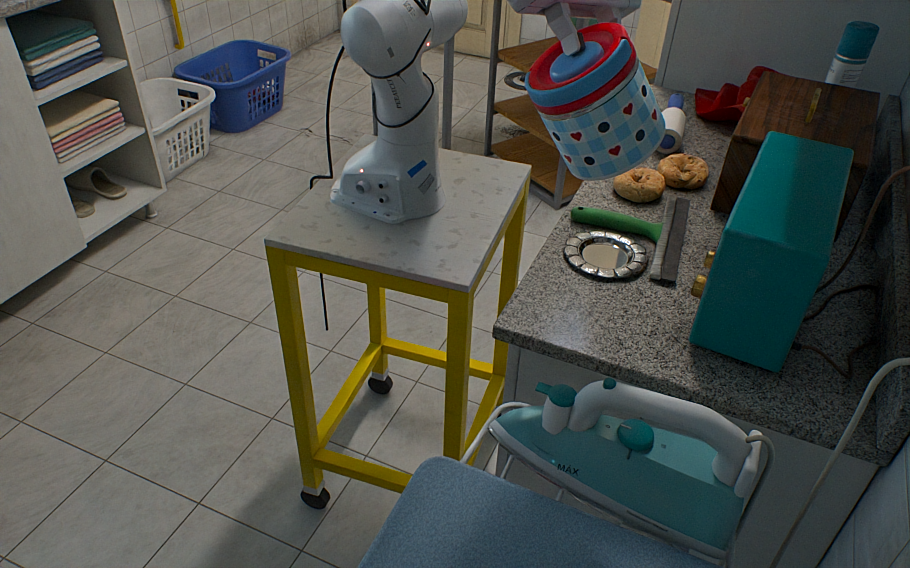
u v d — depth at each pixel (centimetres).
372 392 207.8
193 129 298.1
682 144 141.9
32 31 221.0
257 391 207.1
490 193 140.9
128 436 193.6
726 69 156.7
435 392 208.4
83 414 199.2
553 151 312.5
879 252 111.2
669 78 162.8
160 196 287.2
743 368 93.4
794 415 87.4
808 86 129.8
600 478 76.4
